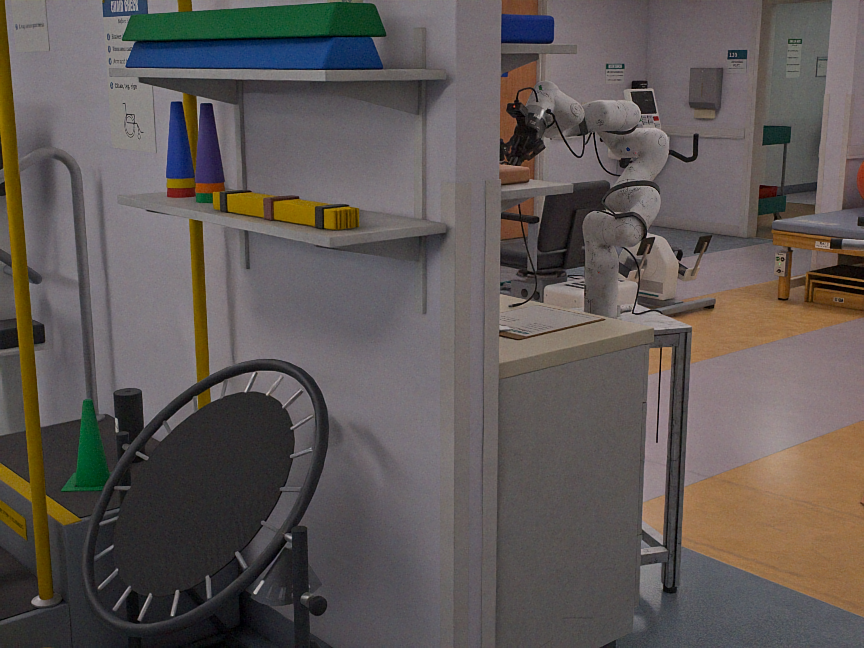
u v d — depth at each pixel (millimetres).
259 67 2236
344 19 2087
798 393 5405
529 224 5899
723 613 3259
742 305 7347
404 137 2364
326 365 2711
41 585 2818
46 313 4010
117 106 3348
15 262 2638
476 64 2246
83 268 3502
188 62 2452
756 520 3915
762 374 5733
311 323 2734
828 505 4048
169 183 2716
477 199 2309
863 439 4751
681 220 10661
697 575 3498
